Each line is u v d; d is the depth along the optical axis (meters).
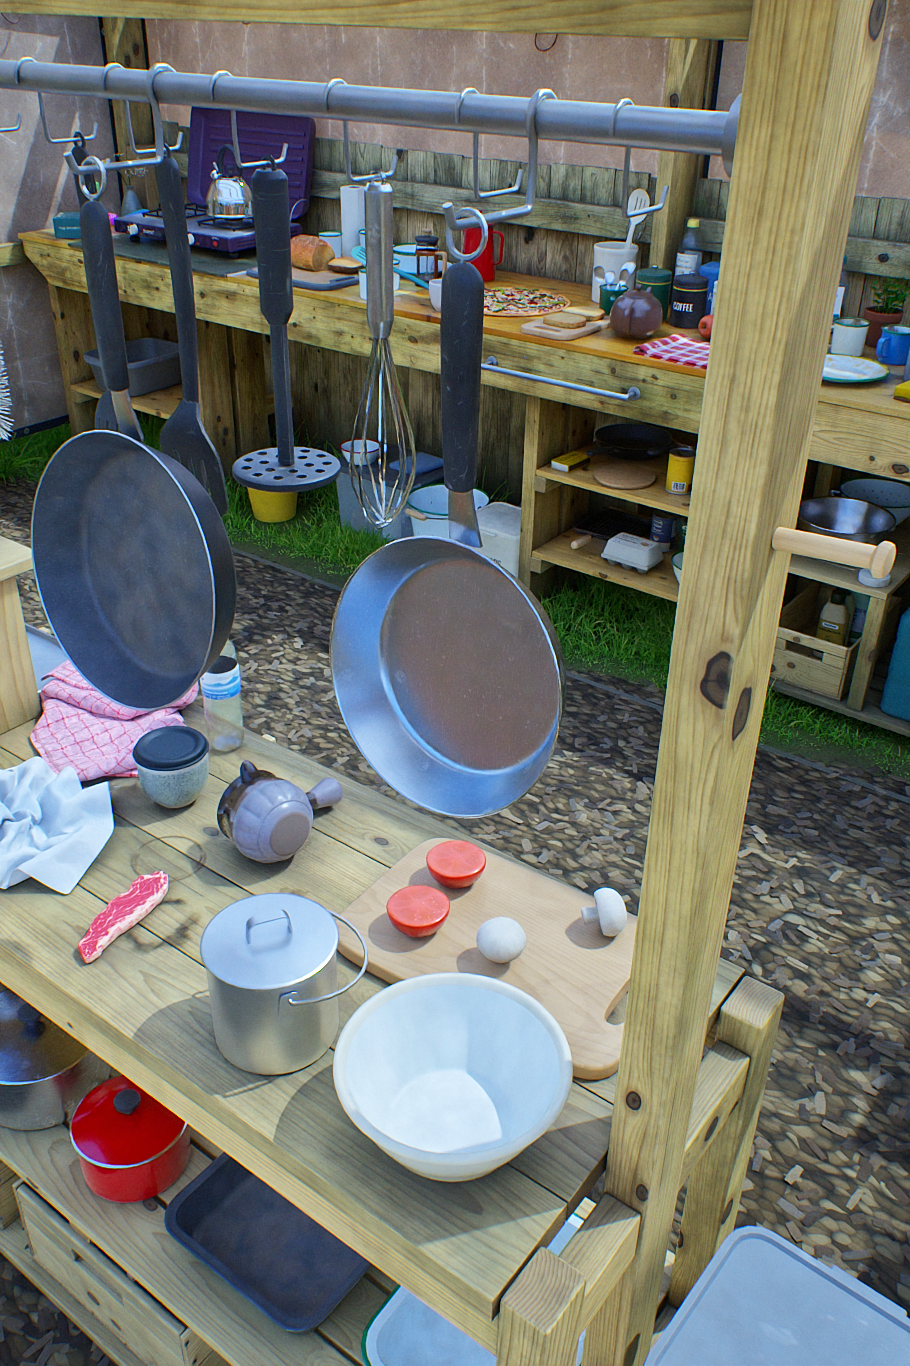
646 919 0.860
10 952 1.212
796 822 2.792
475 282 0.675
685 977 0.864
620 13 0.632
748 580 0.699
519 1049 1.052
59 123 4.444
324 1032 1.082
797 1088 2.115
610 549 3.436
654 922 0.857
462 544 0.762
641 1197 0.997
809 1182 1.947
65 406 4.870
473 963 1.180
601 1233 0.987
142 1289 1.517
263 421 4.481
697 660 0.741
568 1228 1.432
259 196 0.893
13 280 4.501
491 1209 0.961
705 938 0.872
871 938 2.456
